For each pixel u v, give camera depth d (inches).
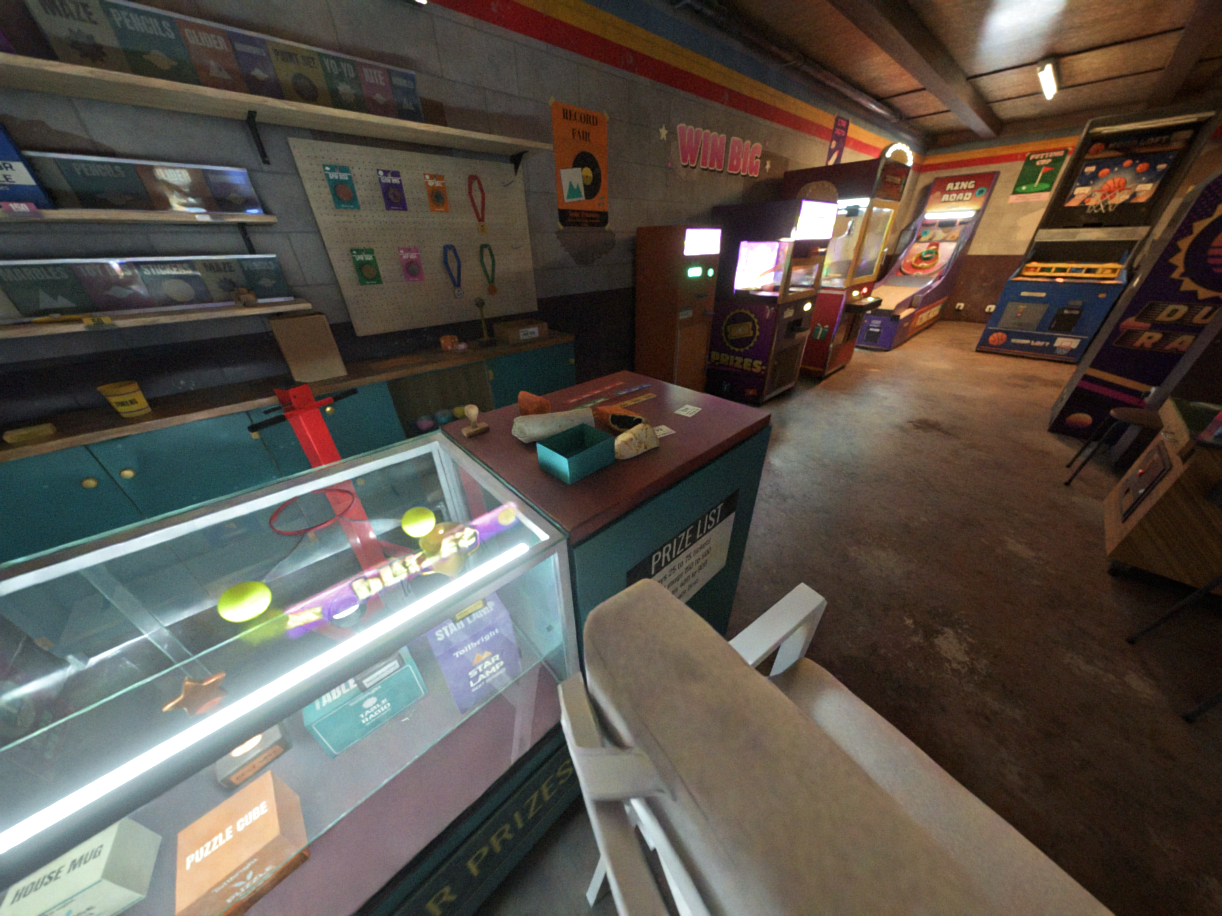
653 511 29.69
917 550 72.80
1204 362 82.82
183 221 49.75
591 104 87.55
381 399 68.61
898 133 206.26
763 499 87.97
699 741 11.49
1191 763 43.17
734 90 115.53
